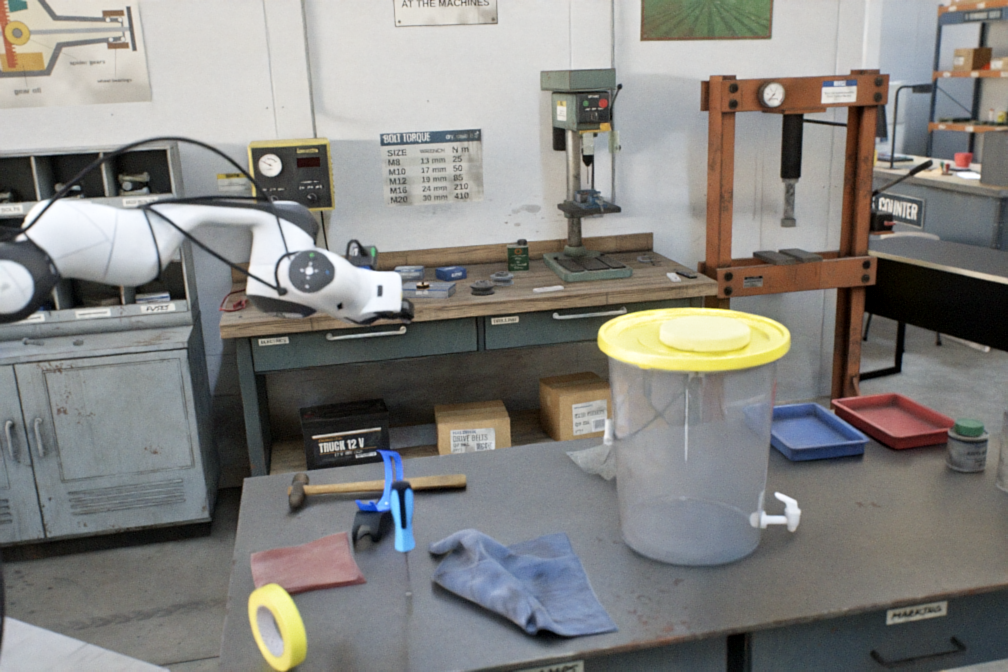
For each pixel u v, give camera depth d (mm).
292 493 1894
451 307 3326
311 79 3718
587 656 1390
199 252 3812
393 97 3814
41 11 3469
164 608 3150
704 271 3978
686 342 1541
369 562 1665
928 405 4711
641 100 4033
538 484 1952
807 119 3964
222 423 4014
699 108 4096
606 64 3961
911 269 4441
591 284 3554
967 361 5361
